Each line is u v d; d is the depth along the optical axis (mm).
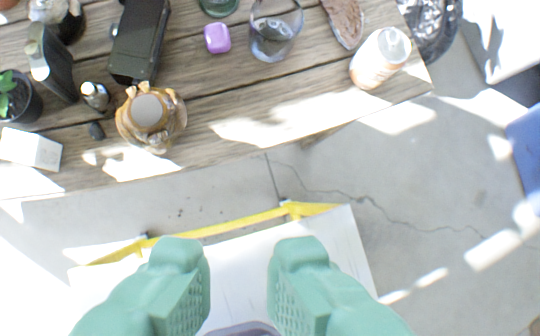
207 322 515
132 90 435
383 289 1091
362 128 1390
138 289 84
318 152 1348
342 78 605
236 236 1202
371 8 666
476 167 1296
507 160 1300
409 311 1039
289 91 594
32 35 488
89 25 639
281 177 1305
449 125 1386
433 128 1383
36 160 448
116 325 65
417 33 1263
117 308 73
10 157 443
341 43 629
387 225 1209
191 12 655
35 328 978
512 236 1141
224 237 1199
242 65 613
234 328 495
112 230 1193
